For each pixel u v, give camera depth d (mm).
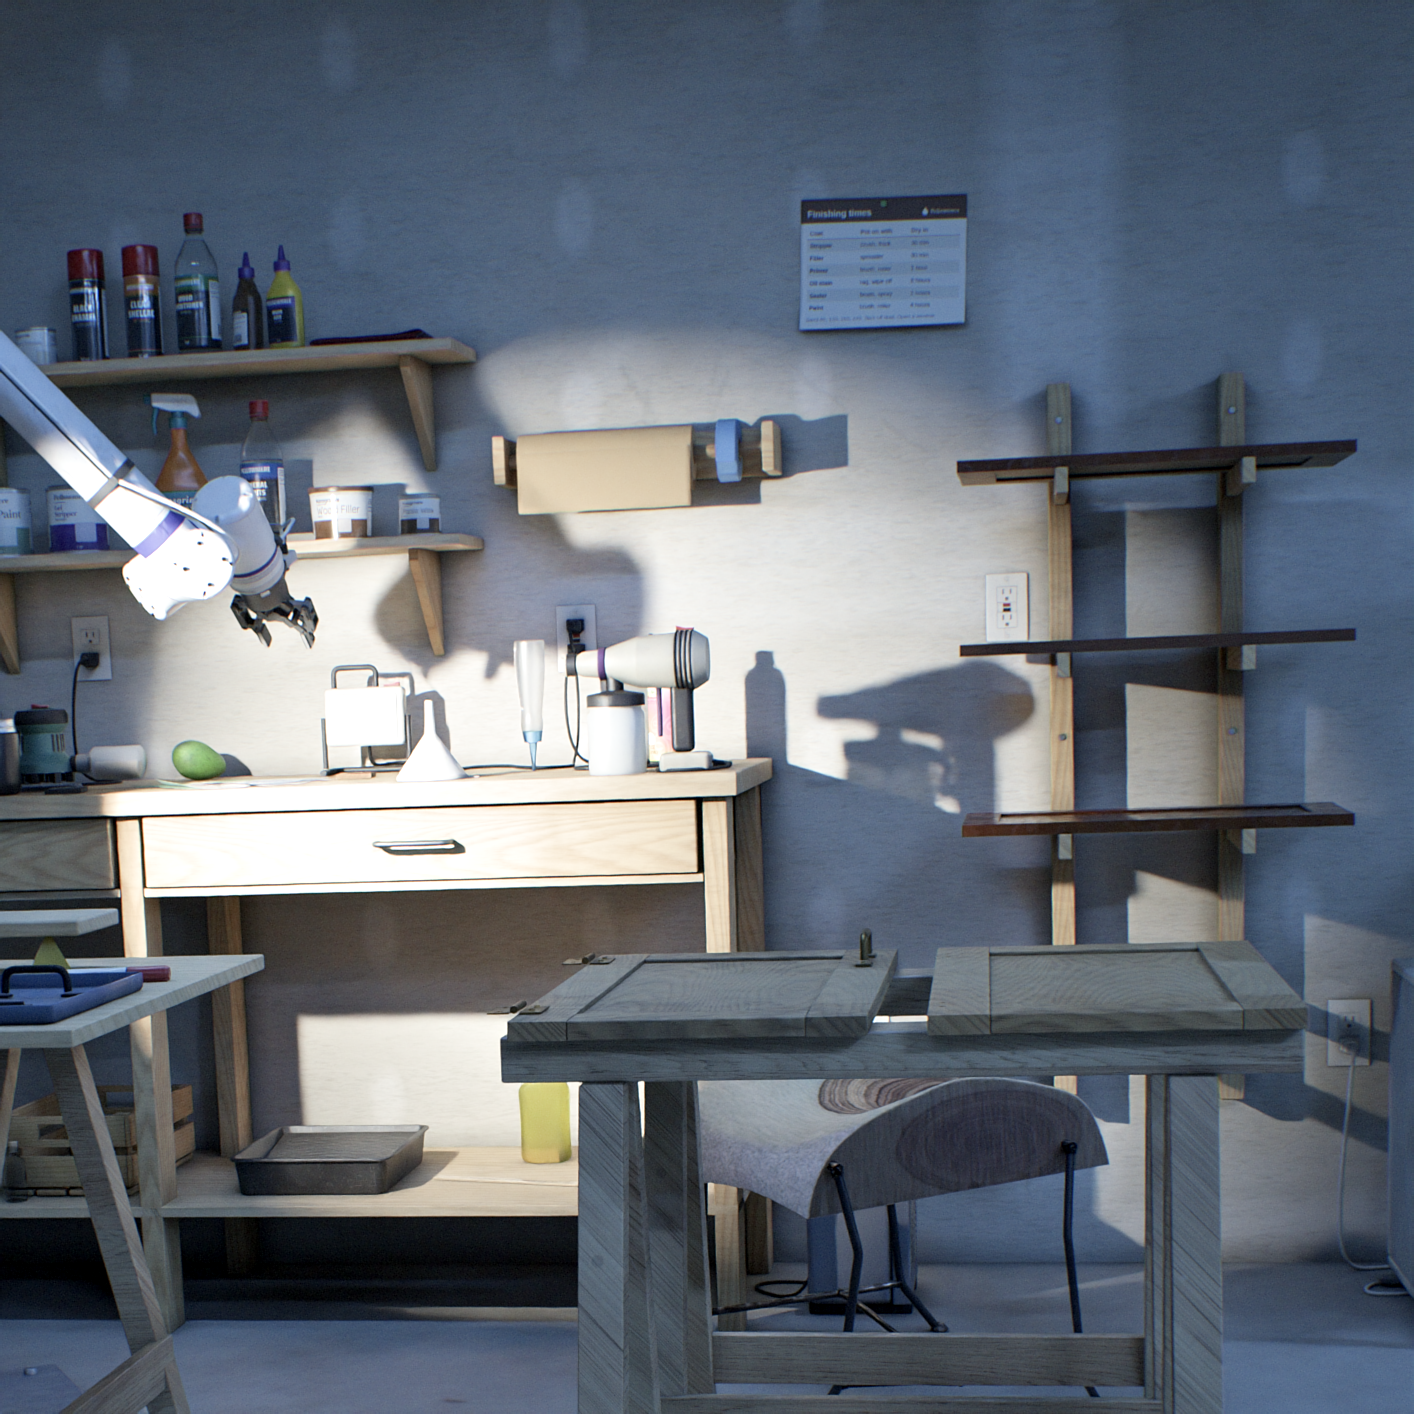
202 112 4881
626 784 4326
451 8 4774
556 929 4993
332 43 4820
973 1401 2985
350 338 4695
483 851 4405
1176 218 4610
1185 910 4783
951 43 4632
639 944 4969
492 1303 4783
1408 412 4591
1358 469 4619
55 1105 5002
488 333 4849
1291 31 4532
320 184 4862
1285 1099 4802
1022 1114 3827
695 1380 3317
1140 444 4677
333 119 4841
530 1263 5094
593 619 4888
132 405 4986
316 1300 4863
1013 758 4797
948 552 4763
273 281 4733
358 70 4819
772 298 4751
